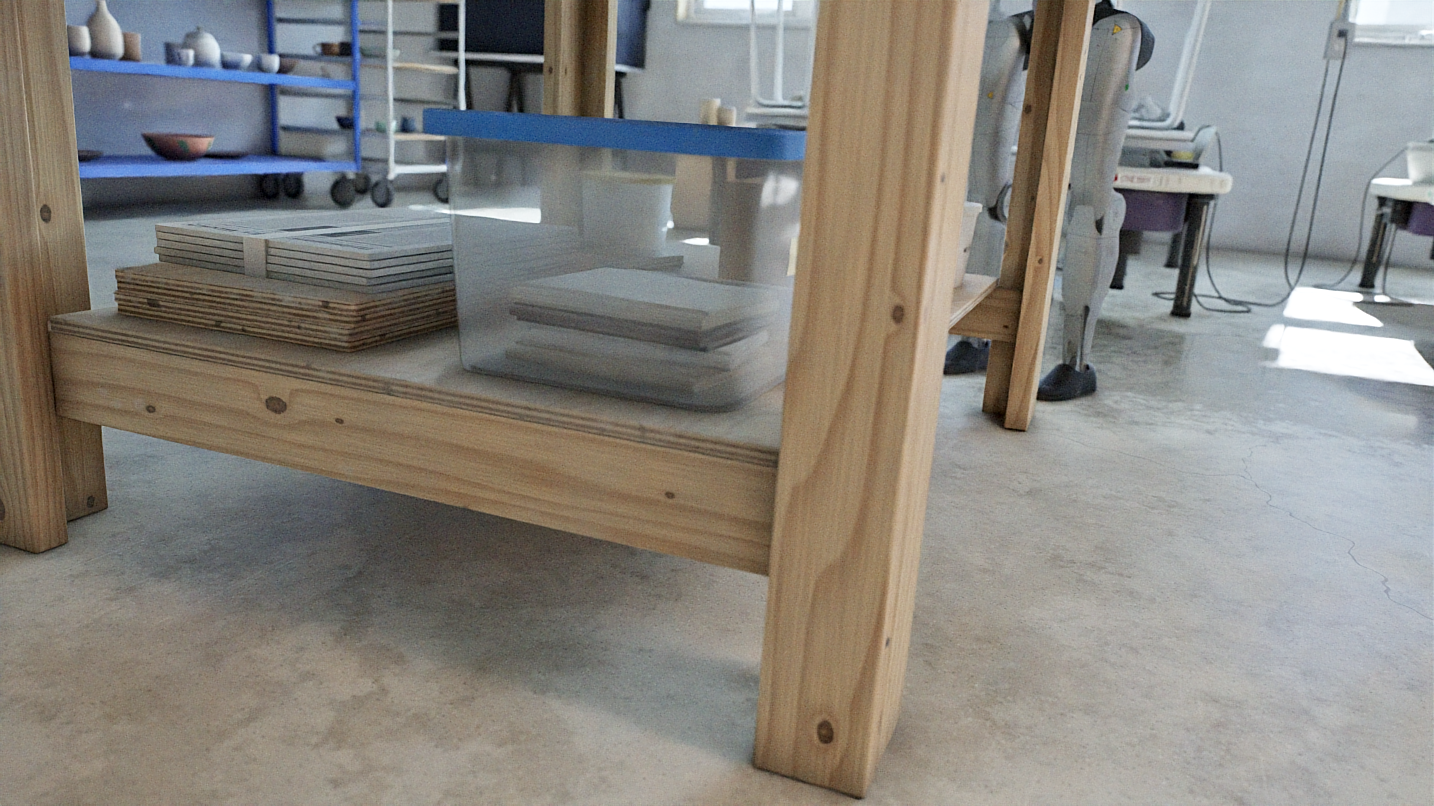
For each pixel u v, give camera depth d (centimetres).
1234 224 539.7
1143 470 163.2
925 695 93.6
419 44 579.2
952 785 80.8
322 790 75.5
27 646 92.1
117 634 95.0
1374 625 113.6
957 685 95.6
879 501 72.8
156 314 107.9
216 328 105.3
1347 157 514.7
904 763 83.3
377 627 99.3
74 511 118.8
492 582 110.3
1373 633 111.7
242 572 108.9
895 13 65.5
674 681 93.2
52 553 110.4
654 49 639.5
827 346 71.8
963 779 81.7
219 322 104.9
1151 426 189.4
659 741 84.1
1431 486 164.5
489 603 105.6
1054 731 89.2
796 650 77.8
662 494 83.8
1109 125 192.0
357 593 105.9
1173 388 220.8
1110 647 104.8
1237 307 344.3
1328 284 424.9
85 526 117.6
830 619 76.2
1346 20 343.8
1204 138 340.5
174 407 102.8
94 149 410.9
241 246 109.0
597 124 82.0
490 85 646.2
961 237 166.1
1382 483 164.4
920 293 68.7
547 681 91.9
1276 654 105.5
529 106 680.2
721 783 79.3
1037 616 110.6
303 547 115.8
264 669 90.8
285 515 124.3
